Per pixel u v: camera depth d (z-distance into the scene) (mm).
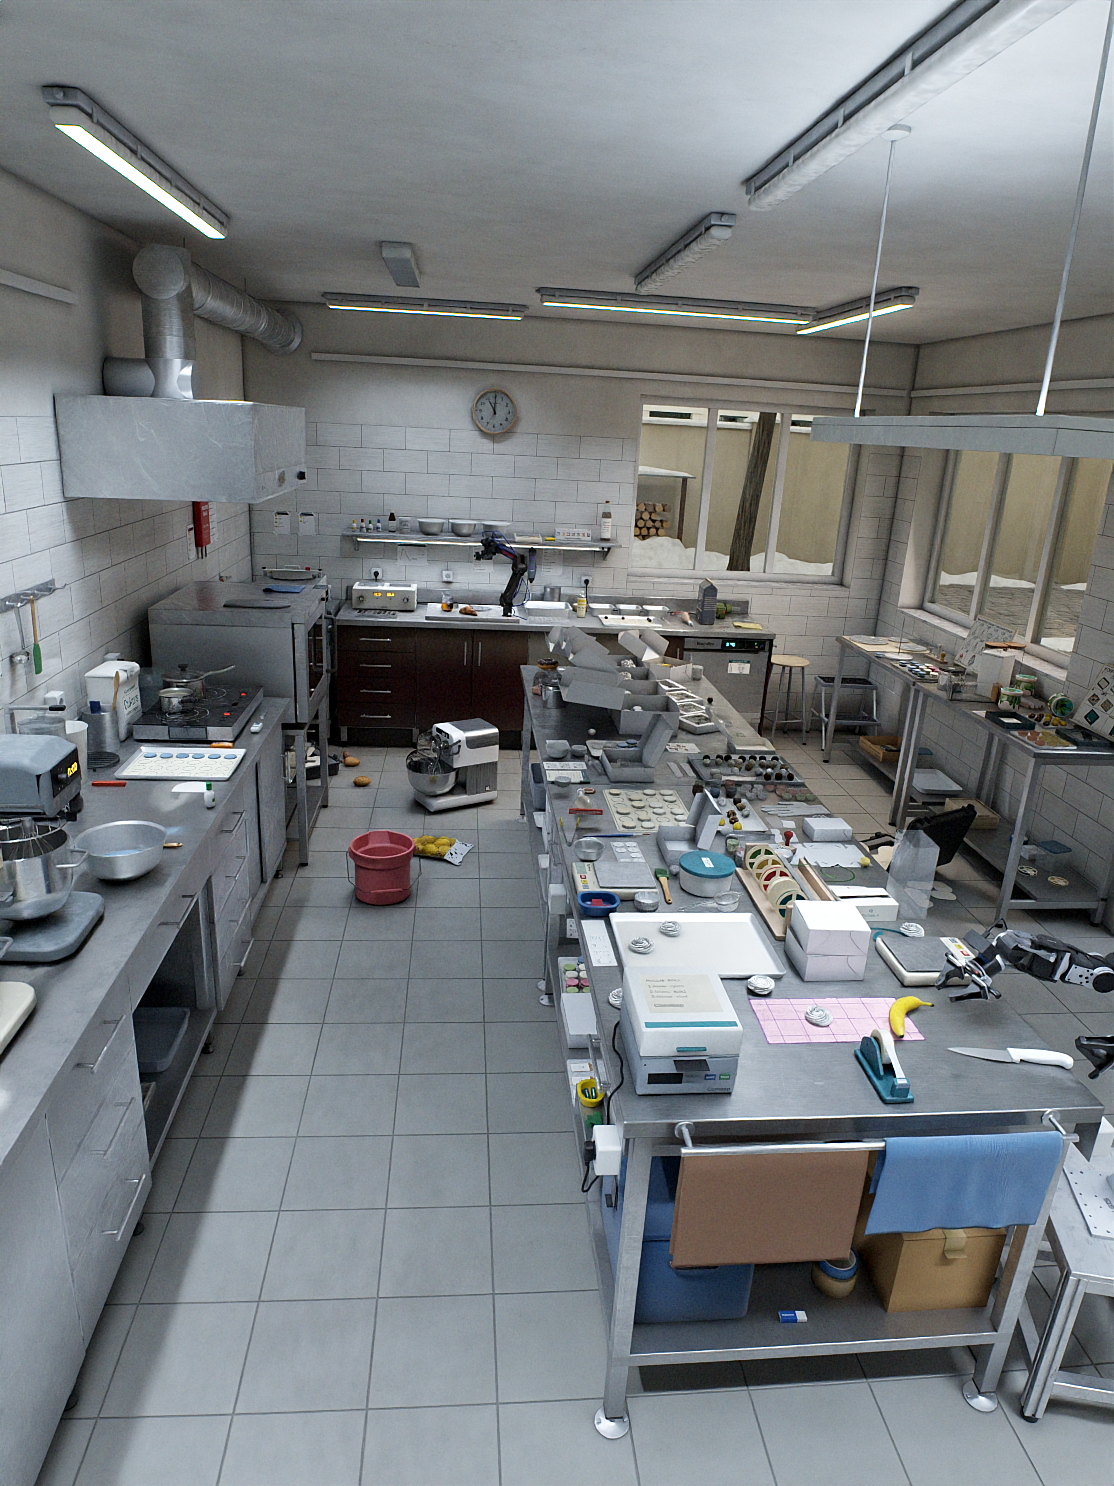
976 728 5756
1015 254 3392
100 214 3567
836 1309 2174
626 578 6900
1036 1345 2213
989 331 5592
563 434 6539
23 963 2185
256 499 3527
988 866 5154
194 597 4552
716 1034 1832
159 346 3770
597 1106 2636
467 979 3845
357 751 6392
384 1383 2193
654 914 2547
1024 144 2174
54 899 2222
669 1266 2064
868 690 7308
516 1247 2591
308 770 5814
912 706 5402
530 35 1740
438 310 5675
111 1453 1997
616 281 4615
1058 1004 3882
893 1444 2112
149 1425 2061
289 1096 3122
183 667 3962
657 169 2600
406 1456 2034
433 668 6300
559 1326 2364
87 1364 2187
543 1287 2472
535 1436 2093
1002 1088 1943
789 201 2861
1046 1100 1911
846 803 5951
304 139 2481
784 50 1739
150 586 4464
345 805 5495
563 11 1629
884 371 6598
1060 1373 2145
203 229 3383
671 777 3617
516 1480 1999
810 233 3285
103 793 3173
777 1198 1795
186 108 2258
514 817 5461
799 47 1721
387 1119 3045
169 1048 3034
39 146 2638
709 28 1664
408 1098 3146
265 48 1860
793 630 7145
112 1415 2076
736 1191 1780
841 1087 1923
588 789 3432
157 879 2616
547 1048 3444
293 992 3689
